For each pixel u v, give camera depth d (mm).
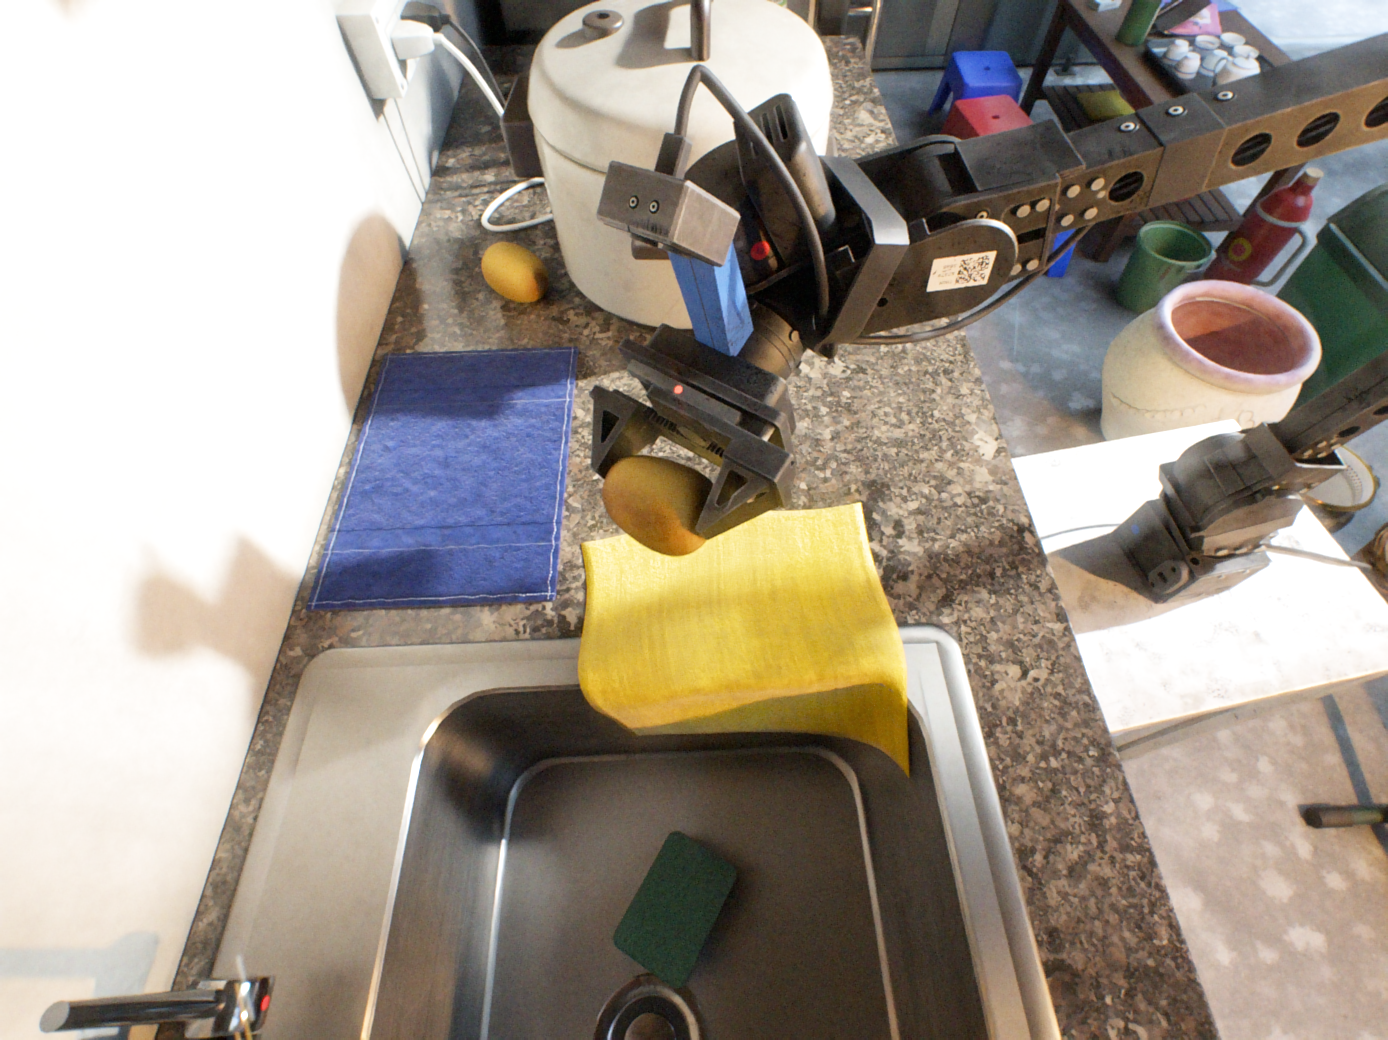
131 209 363
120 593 346
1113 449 797
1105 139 306
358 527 523
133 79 367
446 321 656
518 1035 489
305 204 529
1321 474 523
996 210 298
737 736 567
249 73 467
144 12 377
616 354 629
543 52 509
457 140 836
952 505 534
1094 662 655
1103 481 772
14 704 291
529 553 509
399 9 644
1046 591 492
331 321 560
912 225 298
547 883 541
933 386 603
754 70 479
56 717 309
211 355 419
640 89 468
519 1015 495
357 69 623
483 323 654
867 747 536
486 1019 493
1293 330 1354
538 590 492
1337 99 280
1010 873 390
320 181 552
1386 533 1265
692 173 322
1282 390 1285
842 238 309
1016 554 509
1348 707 1273
